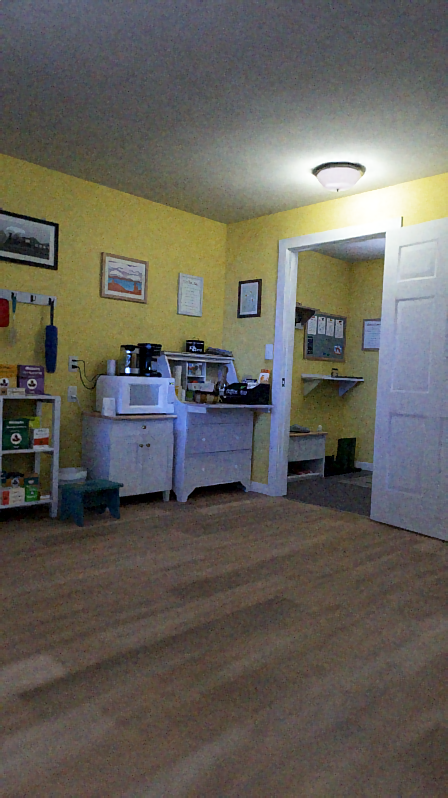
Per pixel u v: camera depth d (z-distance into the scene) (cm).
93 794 129.8
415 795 134.0
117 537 332.1
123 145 343.5
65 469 404.3
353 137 318.7
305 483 533.9
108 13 218.9
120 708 163.1
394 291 383.7
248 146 336.9
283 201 437.0
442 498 354.7
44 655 191.6
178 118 304.4
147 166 376.2
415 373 370.4
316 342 611.6
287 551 319.0
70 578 263.4
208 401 429.0
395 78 256.1
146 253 449.5
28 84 275.8
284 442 469.0
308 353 602.8
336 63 246.1
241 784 134.9
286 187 405.2
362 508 437.5
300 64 248.0
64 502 362.7
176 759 142.6
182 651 198.1
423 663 197.4
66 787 131.6
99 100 288.5
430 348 362.3
